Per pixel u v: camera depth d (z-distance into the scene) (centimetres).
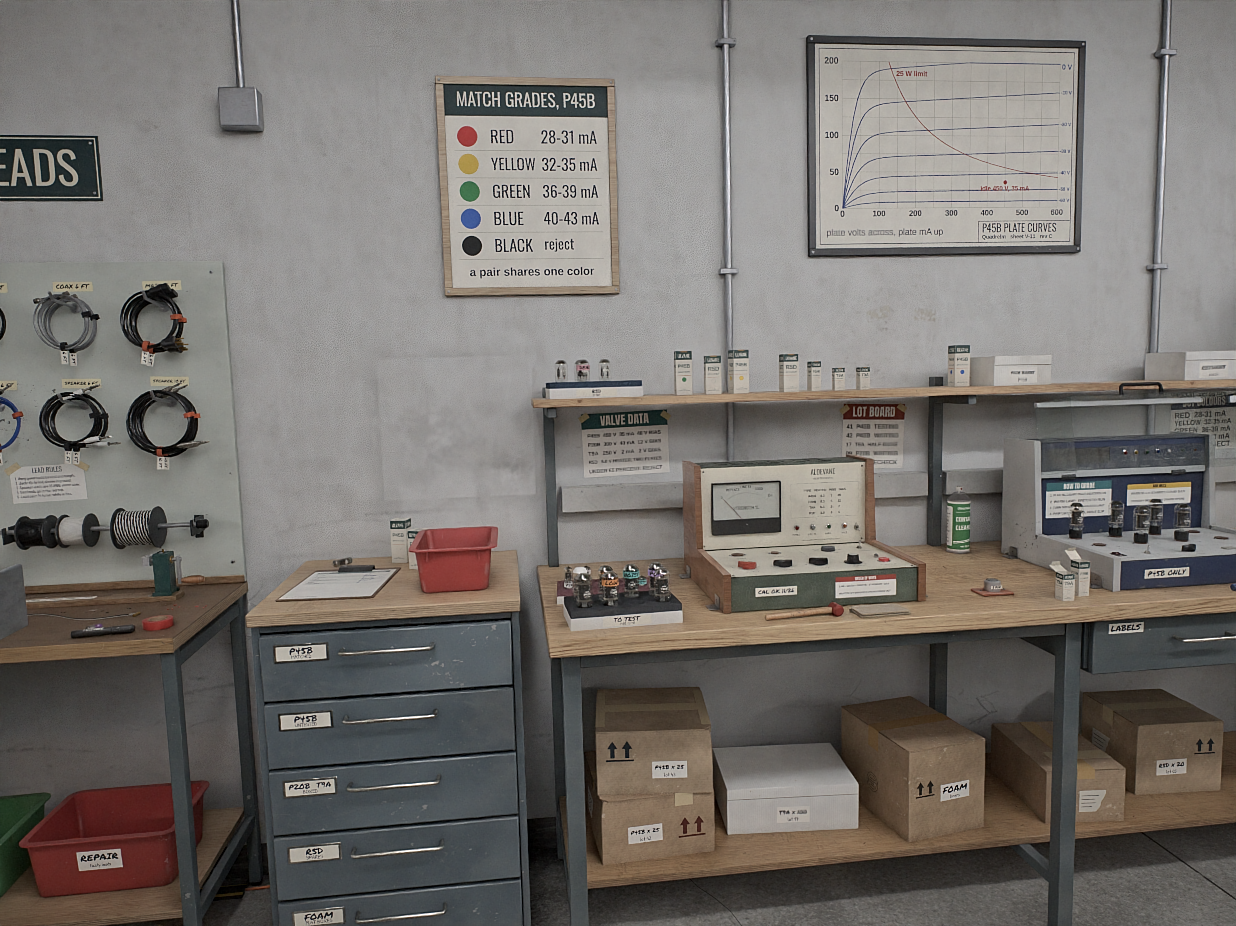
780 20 246.1
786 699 267.6
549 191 241.4
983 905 228.4
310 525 243.3
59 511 231.9
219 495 236.9
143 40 225.1
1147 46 261.4
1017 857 250.4
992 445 268.0
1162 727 242.3
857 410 260.7
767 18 245.6
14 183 224.1
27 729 238.8
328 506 243.4
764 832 228.7
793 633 185.8
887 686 271.6
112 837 202.3
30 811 215.9
